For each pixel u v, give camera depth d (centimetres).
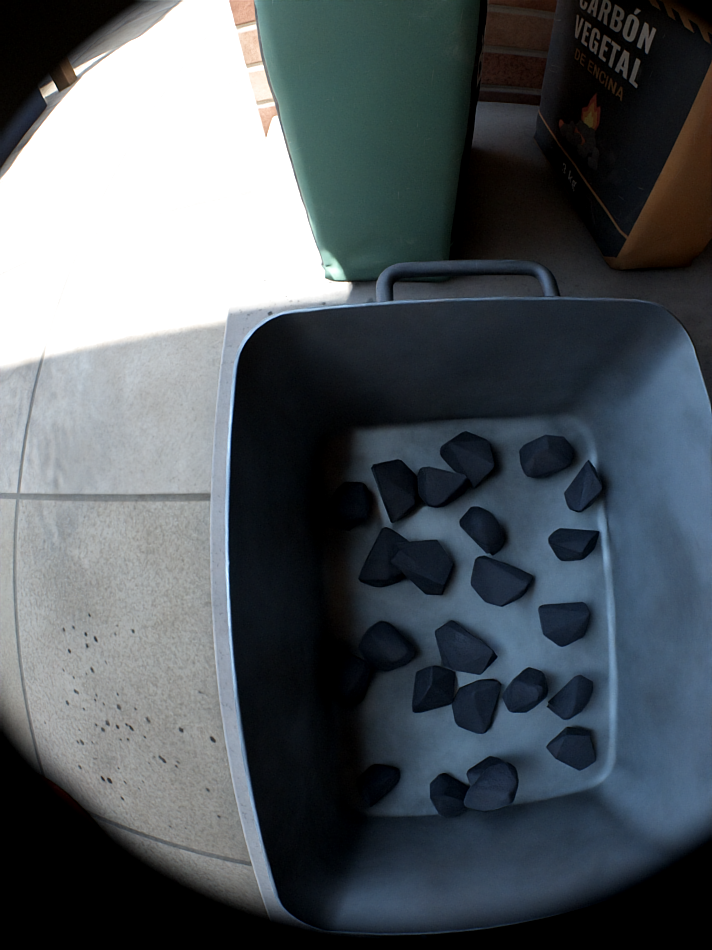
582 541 30.9
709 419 21.5
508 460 35.8
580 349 28.0
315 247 43.1
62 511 39.1
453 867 18.9
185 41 78.8
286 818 17.6
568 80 33.9
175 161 56.3
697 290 41.8
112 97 70.0
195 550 38.2
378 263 38.1
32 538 38.0
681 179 28.3
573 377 31.3
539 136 46.5
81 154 61.4
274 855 14.7
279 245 43.4
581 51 29.1
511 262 26.0
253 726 17.7
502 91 50.7
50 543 37.9
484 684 29.1
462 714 28.5
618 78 26.6
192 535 38.7
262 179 47.1
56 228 53.8
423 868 19.0
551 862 17.7
